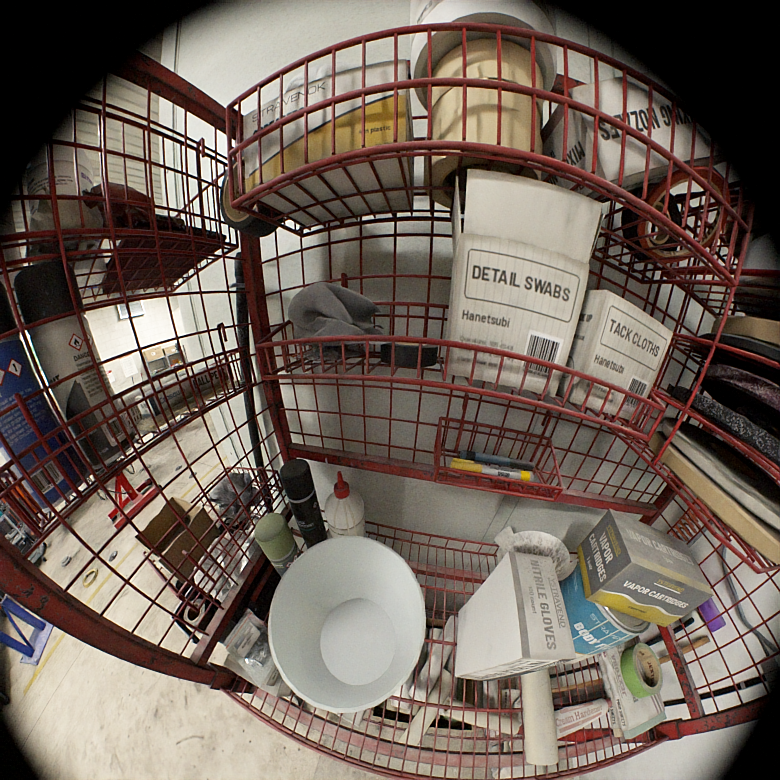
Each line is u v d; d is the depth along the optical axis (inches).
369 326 8.08
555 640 5.44
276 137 2.66
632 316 3.34
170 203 8.34
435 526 24.58
